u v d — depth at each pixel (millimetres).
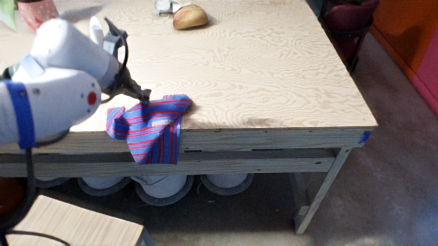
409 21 2372
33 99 300
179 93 800
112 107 751
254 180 1646
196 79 850
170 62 913
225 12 1195
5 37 1027
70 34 381
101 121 712
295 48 990
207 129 703
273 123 718
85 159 876
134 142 690
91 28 953
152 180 1301
